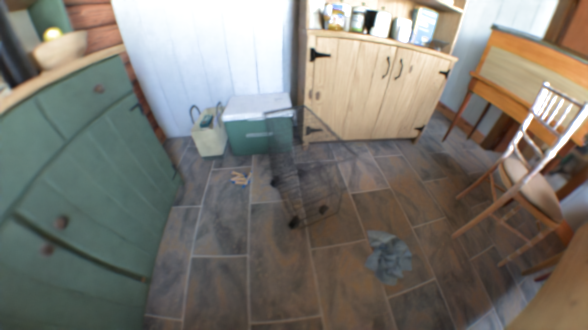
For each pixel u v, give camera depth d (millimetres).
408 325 510
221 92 1227
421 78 971
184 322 497
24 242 127
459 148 1441
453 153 1372
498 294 506
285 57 1121
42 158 198
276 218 903
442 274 650
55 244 205
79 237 281
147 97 1102
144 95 1128
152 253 598
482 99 1397
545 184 444
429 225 859
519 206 642
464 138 1599
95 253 323
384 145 1398
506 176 541
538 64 500
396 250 758
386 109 1131
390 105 1110
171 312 514
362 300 610
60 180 248
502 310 443
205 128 1192
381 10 824
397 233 837
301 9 830
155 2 672
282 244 801
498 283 547
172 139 1398
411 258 731
